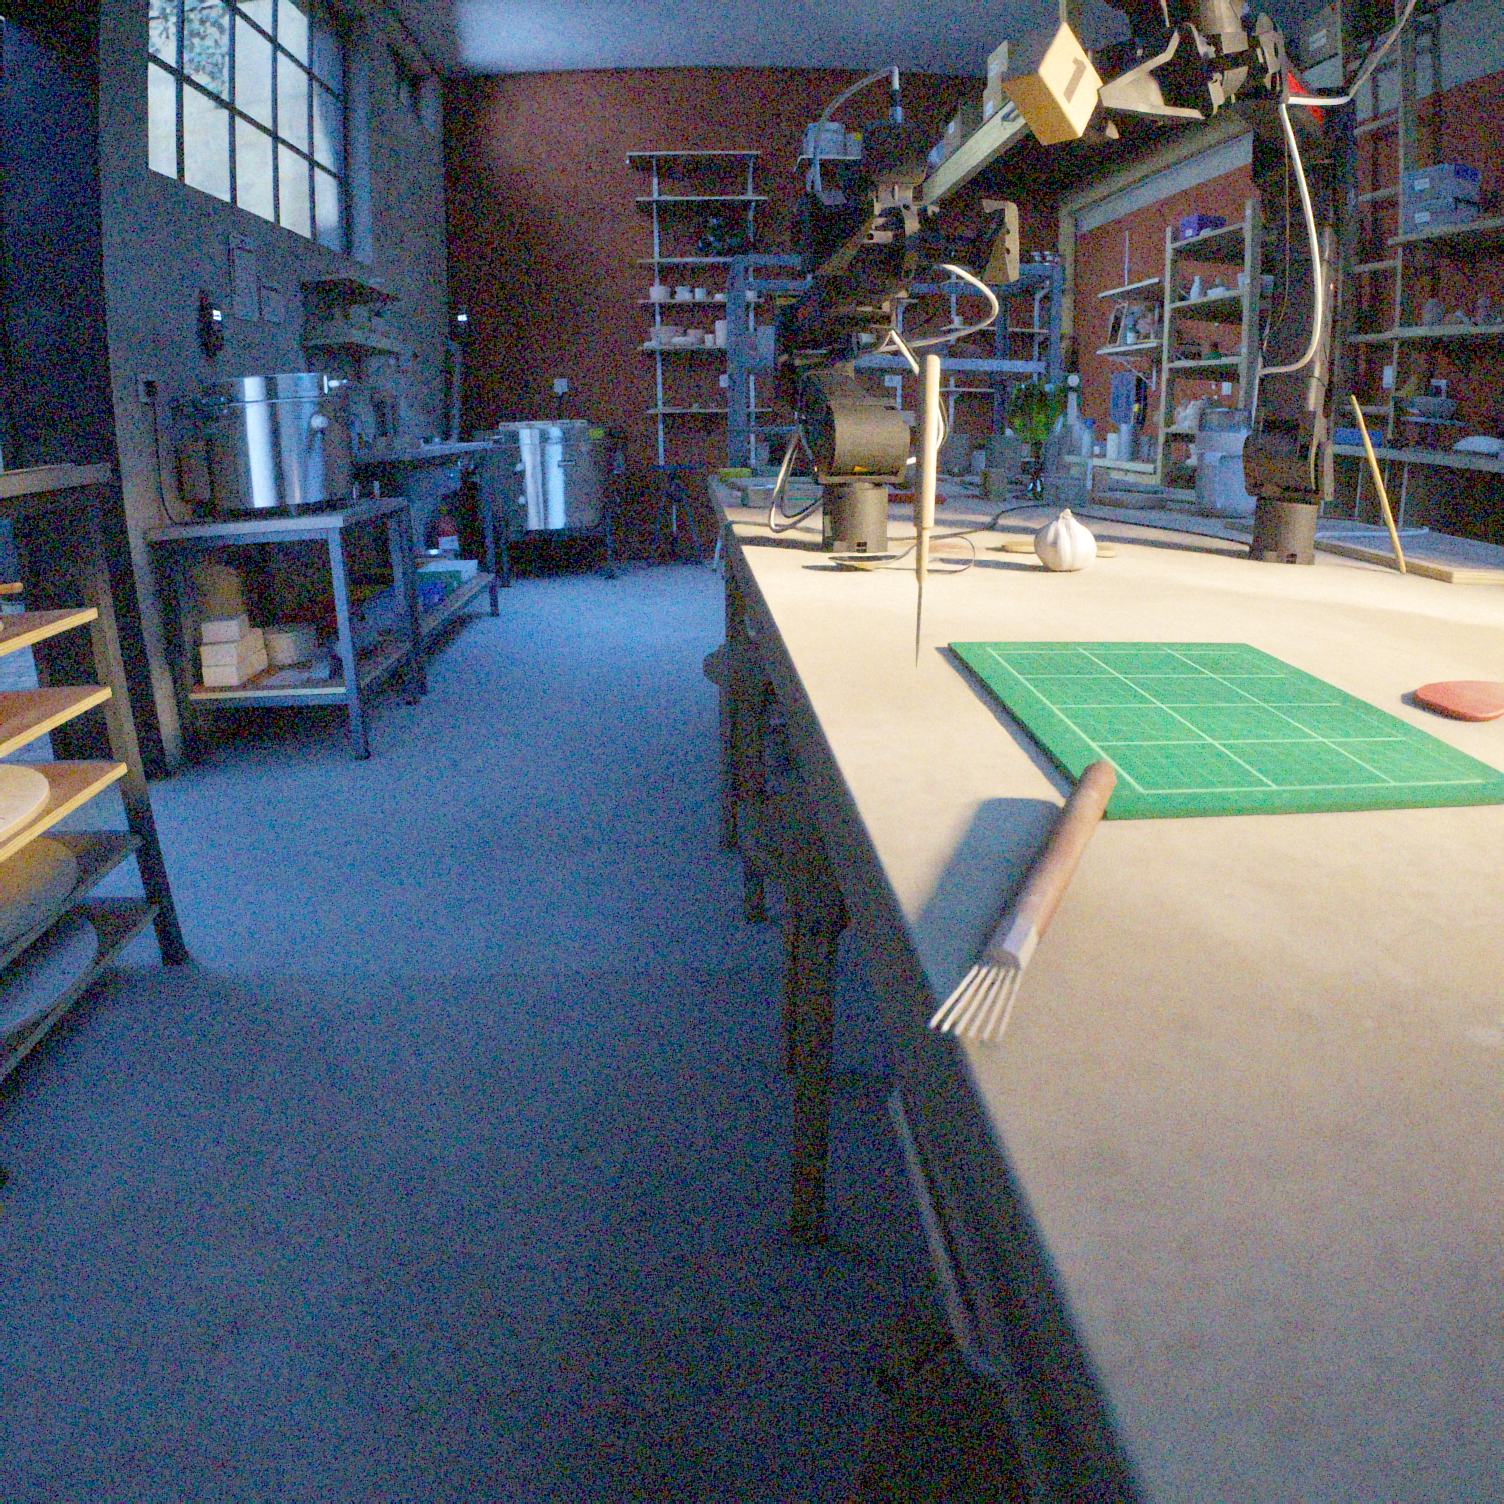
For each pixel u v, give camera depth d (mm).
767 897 1924
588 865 2071
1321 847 273
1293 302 807
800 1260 1054
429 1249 1059
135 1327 900
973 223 5968
